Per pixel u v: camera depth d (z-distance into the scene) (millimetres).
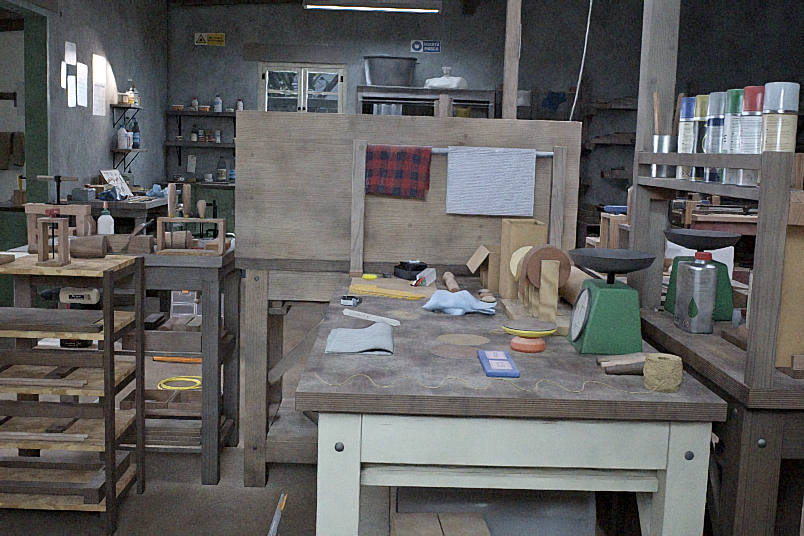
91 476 3119
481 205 3165
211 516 3065
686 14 8984
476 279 3152
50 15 5846
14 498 2899
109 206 5948
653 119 2470
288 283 3252
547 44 9000
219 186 8551
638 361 1857
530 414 1640
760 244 1615
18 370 3029
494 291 2847
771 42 9031
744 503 1699
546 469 1759
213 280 3242
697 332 2132
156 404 3592
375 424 1683
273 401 3752
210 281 3252
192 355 3290
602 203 9207
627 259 1968
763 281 1608
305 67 9017
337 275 3251
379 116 3169
